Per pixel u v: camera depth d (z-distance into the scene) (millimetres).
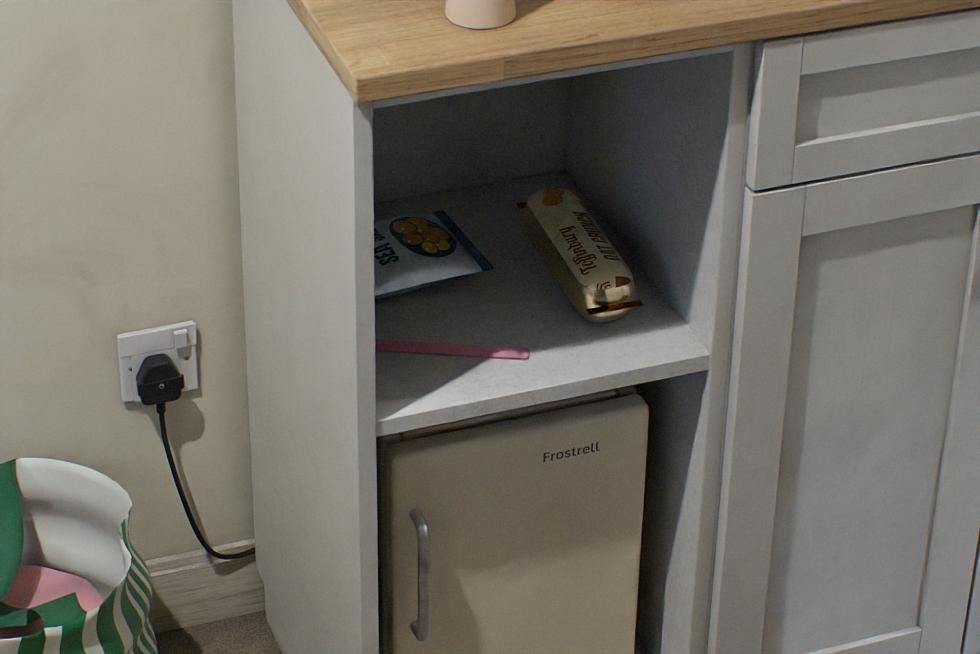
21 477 2724
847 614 2715
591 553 2621
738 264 2425
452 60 2174
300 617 2751
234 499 2894
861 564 2682
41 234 2627
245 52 2525
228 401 2820
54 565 2765
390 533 2526
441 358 2463
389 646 2613
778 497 2587
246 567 2932
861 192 2407
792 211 2389
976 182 2452
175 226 2679
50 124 2564
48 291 2665
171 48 2568
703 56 2361
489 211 2693
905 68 2359
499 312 2532
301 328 2506
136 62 2562
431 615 2588
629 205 2608
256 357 2724
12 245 2621
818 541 2641
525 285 2574
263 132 2511
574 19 2243
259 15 2443
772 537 2614
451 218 2680
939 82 2382
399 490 2489
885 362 2543
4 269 2632
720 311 2447
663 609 2724
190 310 2740
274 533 2799
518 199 2715
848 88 2348
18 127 2553
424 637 2557
